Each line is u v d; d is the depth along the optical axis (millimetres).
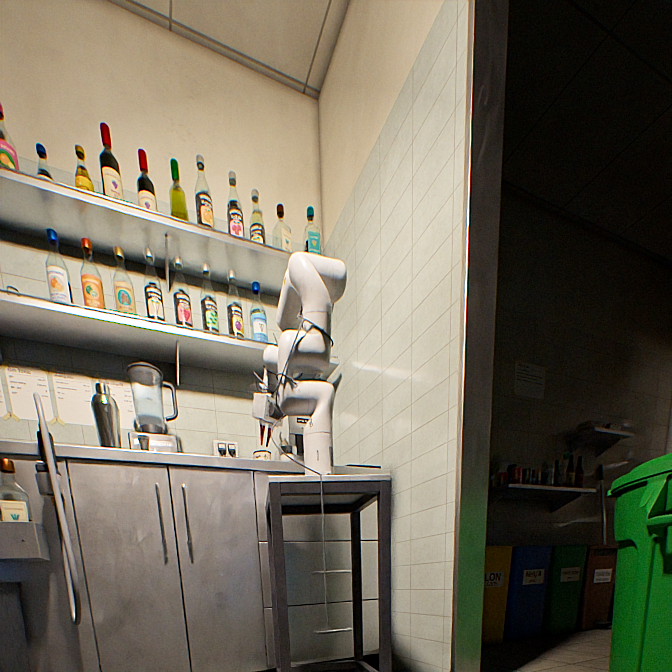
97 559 1200
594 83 1746
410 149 1262
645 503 972
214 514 1315
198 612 1348
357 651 1450
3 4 1328
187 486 1267
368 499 1162
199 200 1511
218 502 1314
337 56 1574
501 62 1047
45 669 1194
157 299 1511
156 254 1559
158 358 1660
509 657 1956
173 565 1291
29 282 1472
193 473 1268
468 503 1253
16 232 1434
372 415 1645
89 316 1389
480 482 1258
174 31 1515
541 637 2475
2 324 1405
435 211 1195
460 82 1061
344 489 1034
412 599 1537
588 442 2789
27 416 1534
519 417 2527
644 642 1076
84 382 1588
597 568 2556
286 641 1089
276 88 1684
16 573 1125
